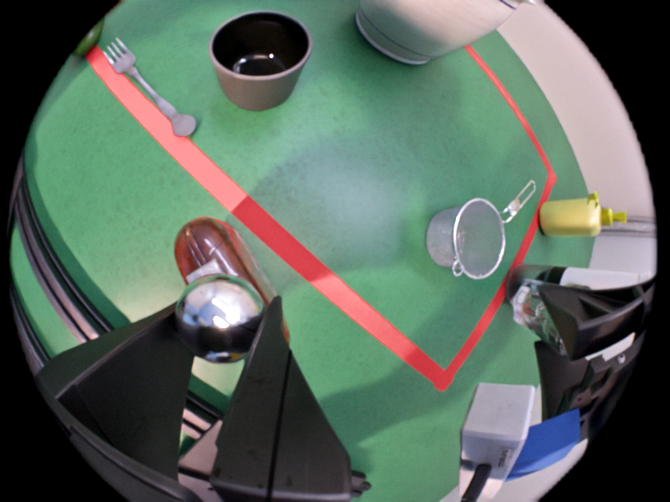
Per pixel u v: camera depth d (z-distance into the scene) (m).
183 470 0.159
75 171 0.157
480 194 0.288
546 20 0.181
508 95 0.312
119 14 0.130
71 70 0.122
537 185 0.333
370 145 0.242
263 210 0.216
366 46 0.237
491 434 0.057
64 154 0.148
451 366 0.287
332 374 0.241
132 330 0.060
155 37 0.167
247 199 0.212
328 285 0.236
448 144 0.271
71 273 0.161
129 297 0.183
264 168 0.215
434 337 0.275
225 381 0.211
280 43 0.184
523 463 0.054
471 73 0.285
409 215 0.258
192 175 0.197
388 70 0.246
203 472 0.169
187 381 0.081
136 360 0.056
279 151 0.218
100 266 0.173
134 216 0.183
